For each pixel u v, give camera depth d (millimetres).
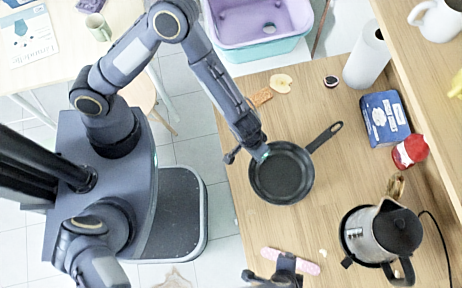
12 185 873
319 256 1041
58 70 1468
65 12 1557
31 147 773
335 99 1192
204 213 1804
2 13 1573
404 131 1090
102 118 972
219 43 1515
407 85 704
